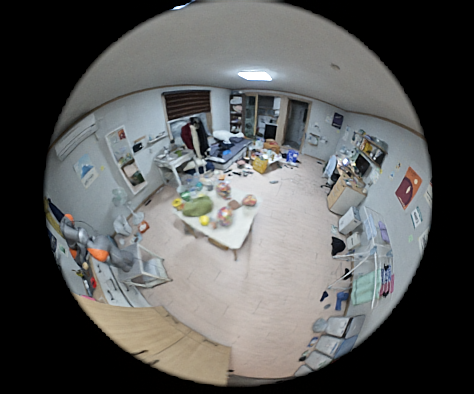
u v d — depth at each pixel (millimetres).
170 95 1540
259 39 291
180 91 1653
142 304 522
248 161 3019
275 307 826
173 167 1767
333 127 2592
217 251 1418
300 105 3718
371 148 1031
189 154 2002
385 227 497
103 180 976
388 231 465
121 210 1453
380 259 422
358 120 1369
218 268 1241
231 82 2111
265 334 537
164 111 1662
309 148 3601
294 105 3859
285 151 3918
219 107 3187
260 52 527
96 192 858
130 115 1051
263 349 338
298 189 2359
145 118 1371
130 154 1331
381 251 469
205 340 405
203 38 246
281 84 1840
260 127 5048
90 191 725
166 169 2380
